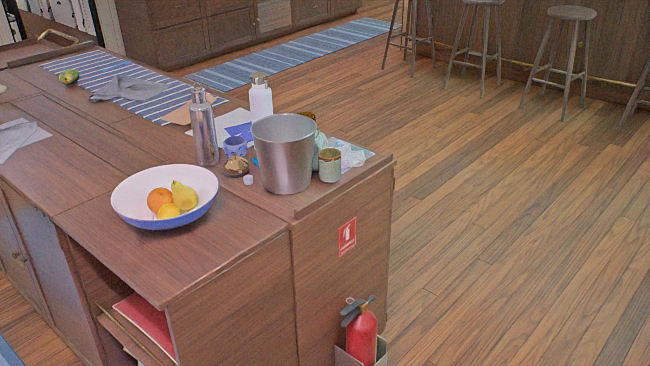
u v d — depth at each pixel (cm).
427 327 232.6
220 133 197.9
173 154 185.1
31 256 198.0
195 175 158.6
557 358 217.0
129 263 135.6
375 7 718.4
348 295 187.0
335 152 167.0
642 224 293.0
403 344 224.8
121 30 518.6
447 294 249.7
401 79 488.0
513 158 358.6
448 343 224.7
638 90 371.1
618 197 316.1
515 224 295.3
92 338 181.1
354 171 172.7
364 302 180.9
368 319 183.3
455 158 360.2
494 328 231.3
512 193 322.1
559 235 286.1
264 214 153.0
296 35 614.0
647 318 234.5
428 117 416.9
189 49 517.4
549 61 426.5
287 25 601.6
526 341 224.8
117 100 226.8
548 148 369.7
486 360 216.9
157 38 487.4
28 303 250.1
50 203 160.1
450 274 261.5
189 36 512.5
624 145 371.2
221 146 188.8
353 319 183.9
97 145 192.1
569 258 269.9
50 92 237.0
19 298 253.0
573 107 427.6
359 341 184.1
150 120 209.2
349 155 175.1
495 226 294.2
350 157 174.9
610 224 293.6
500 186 329.0
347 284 183.8
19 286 239.5
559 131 391.8
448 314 238.8
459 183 333.0
